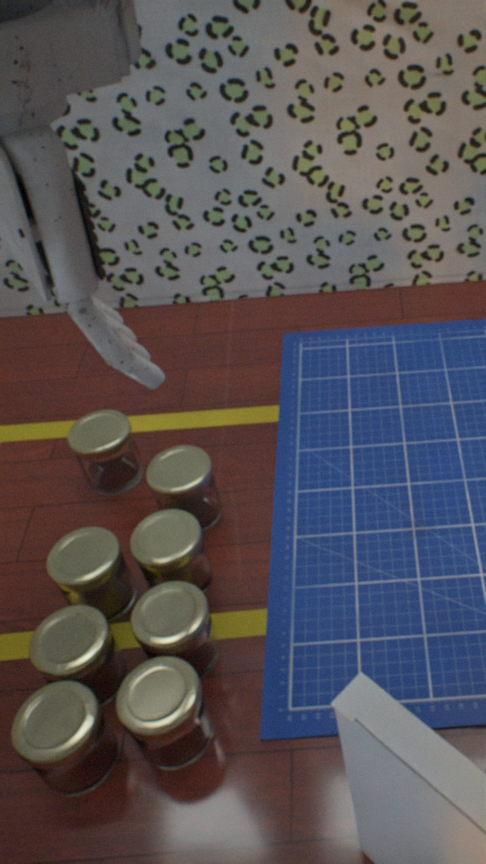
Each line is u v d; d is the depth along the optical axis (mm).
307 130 783
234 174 811
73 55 326
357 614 602
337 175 818
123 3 322
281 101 761
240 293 913
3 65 307
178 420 773
